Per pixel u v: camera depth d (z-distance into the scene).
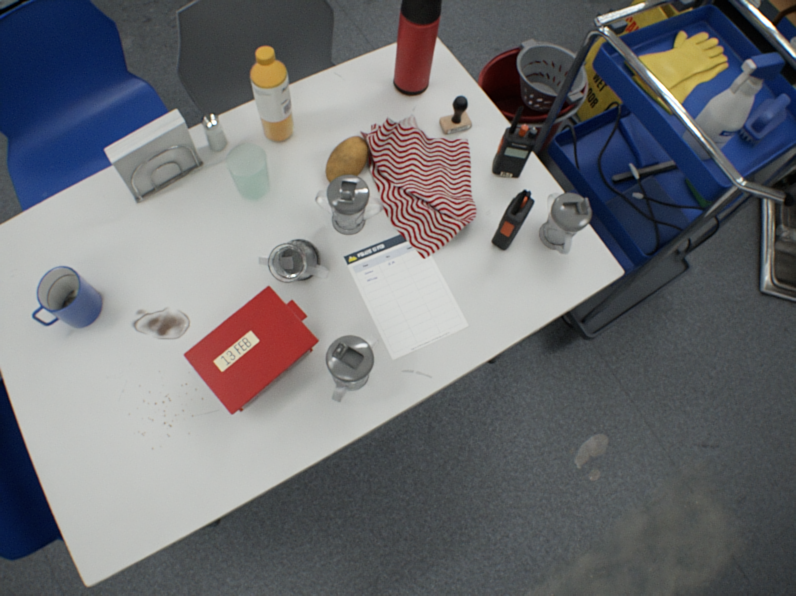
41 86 1.285
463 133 1.116
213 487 0.837
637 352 1.769
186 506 0.822
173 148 0.949
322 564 1.467
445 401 1.663
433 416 1.644
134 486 0.824
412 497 1.555
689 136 1.016
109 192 1.005
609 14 1.011
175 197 1.012
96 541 0.786
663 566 1.528
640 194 1.354
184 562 1.432
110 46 1.317
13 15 1.103
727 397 1.738
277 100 0.954
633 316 1.814
